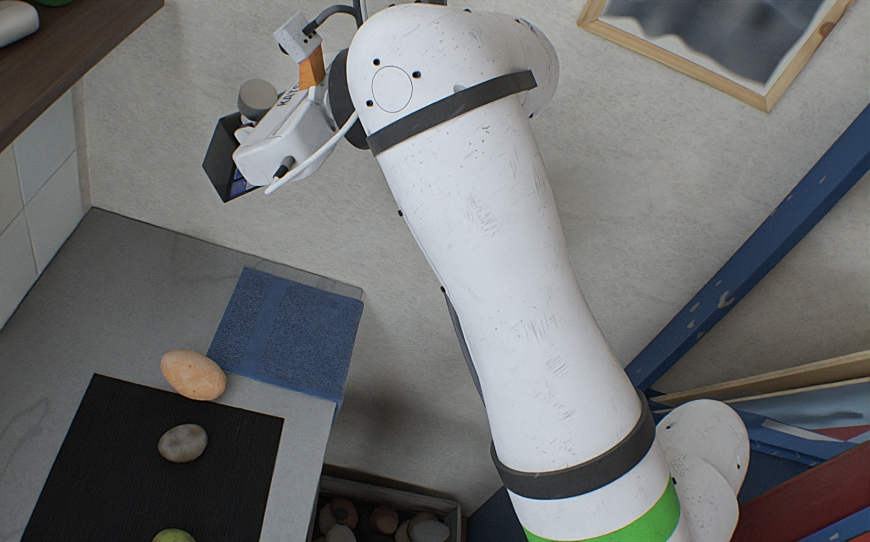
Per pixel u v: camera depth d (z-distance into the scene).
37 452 0.739
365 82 0.362
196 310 0.971
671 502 0.413
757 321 1.062
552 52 0.483
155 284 0.978
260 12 0.761
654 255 0.981
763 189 0.859
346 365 0.986
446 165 0.357
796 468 1.246
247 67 0.822
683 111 0.789
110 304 0.925
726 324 1.077
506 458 0.421
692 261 0.979
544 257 0.378
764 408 0.974
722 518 0.473
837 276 0.959
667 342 1.070
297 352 0.974
